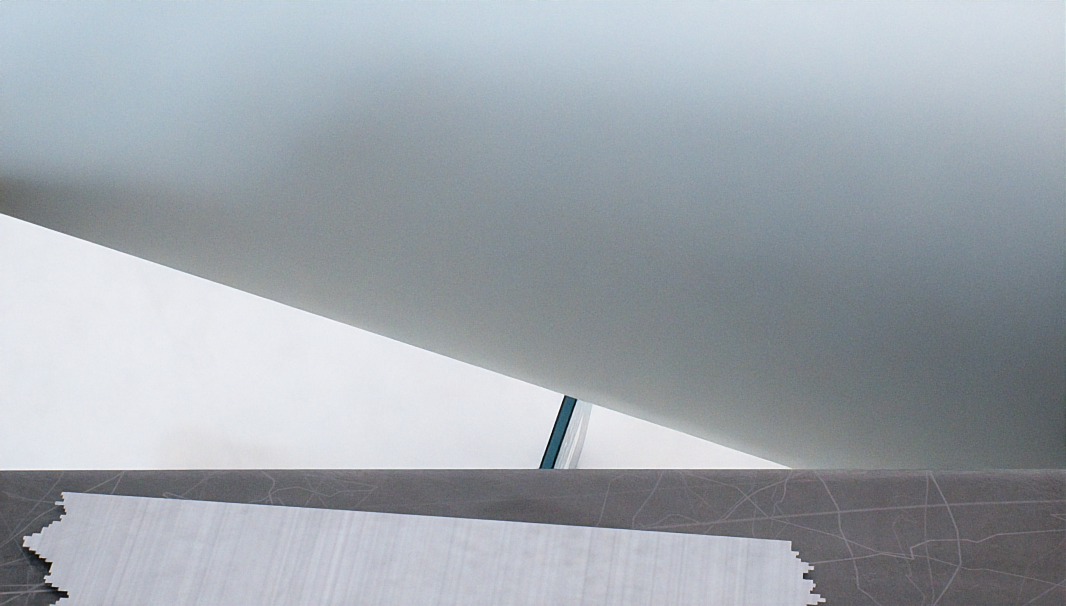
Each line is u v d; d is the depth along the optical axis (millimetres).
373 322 197
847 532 139
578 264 182
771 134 173
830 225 175
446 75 175
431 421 304
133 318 307
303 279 192
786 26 171
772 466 304
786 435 192
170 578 136
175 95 180
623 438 304
